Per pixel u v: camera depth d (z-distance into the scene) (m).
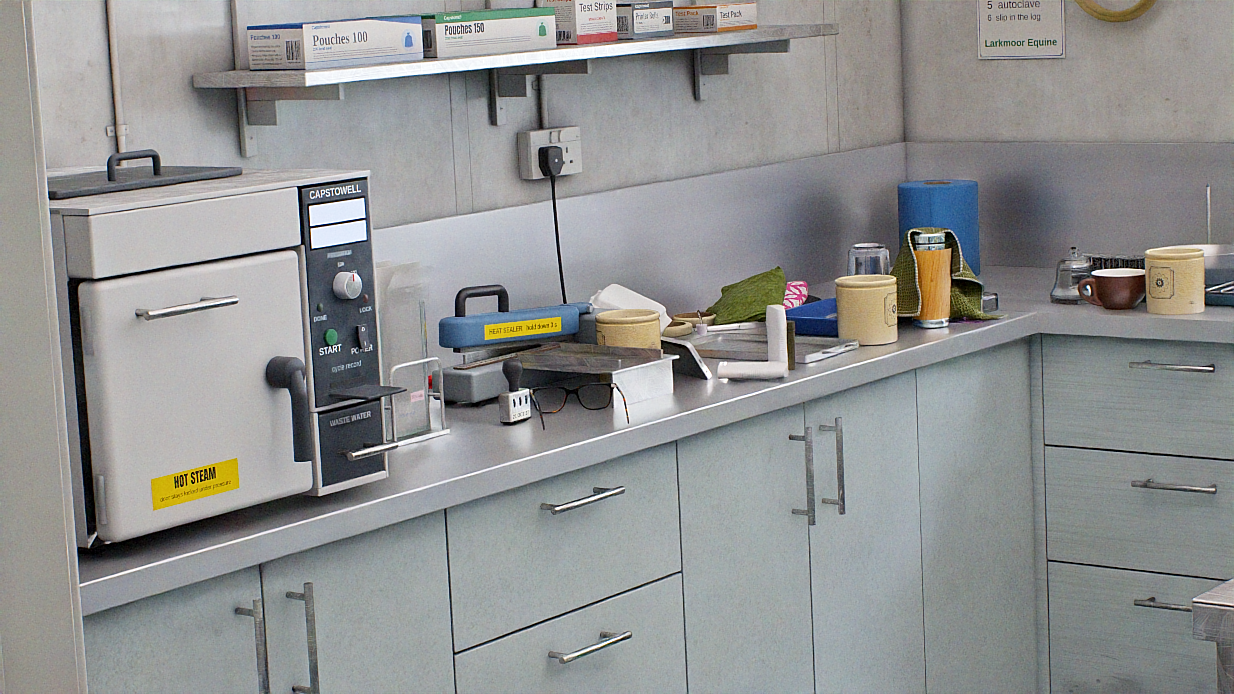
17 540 0.953
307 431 3.398
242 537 3.339
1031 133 5.641
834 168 5.589
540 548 3.891
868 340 4.670
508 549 3.832
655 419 4.040
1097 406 4.996
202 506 3.328
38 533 0.961
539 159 4.761
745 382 4.345
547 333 4.388
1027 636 5.121
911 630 4.766
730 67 5.148
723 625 4.284
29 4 0.953
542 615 3.904
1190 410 4.880
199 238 3.299
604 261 4.965
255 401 3.393
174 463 3.285
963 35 5.707
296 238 3.437
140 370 3.232
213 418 3.335
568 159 4.833
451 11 4.514
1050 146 5.603
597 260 4.948
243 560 3.338
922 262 4.818
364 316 3.546
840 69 5.614
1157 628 4.989
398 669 3.653
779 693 4.428
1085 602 5.075
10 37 0.939
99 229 3.168
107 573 3.174
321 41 4.056
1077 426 5.029
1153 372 4.914
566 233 4.869
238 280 3.357
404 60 4.215
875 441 4.632
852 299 4.666
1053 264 5.640
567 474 3.934
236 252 3.352
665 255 5.120
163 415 3.266
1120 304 4.955
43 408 0.960
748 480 4.320
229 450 3.360
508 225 4.733
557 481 3.916
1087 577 5.064
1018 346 5.031
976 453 4.923
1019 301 5.150
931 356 4.683
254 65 4.094
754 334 4.774
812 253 5.538
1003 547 5.025
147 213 3.228
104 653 3.219
